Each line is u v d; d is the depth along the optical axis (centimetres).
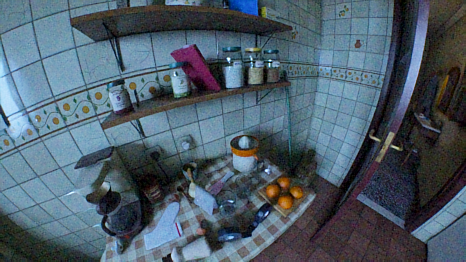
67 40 25.0
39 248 30.3
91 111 39.5
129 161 55.9
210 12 33.6
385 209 87.8
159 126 58.8
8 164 19.4
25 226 25.1
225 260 35.2
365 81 81.8
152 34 41.8
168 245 39.4
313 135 147.6
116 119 31.9
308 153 132.2
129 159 55.6
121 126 48.9
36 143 27.6
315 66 110.9
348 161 114.9
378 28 56.4
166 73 51.5
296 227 101.7
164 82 52.6
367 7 55.1
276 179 65.0
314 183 143.6
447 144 54.7
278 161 135.5
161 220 48.3
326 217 103.2
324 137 135.2
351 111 101.1
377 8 49.6
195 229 45.9
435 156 71.3
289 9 69.5
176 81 41.6
